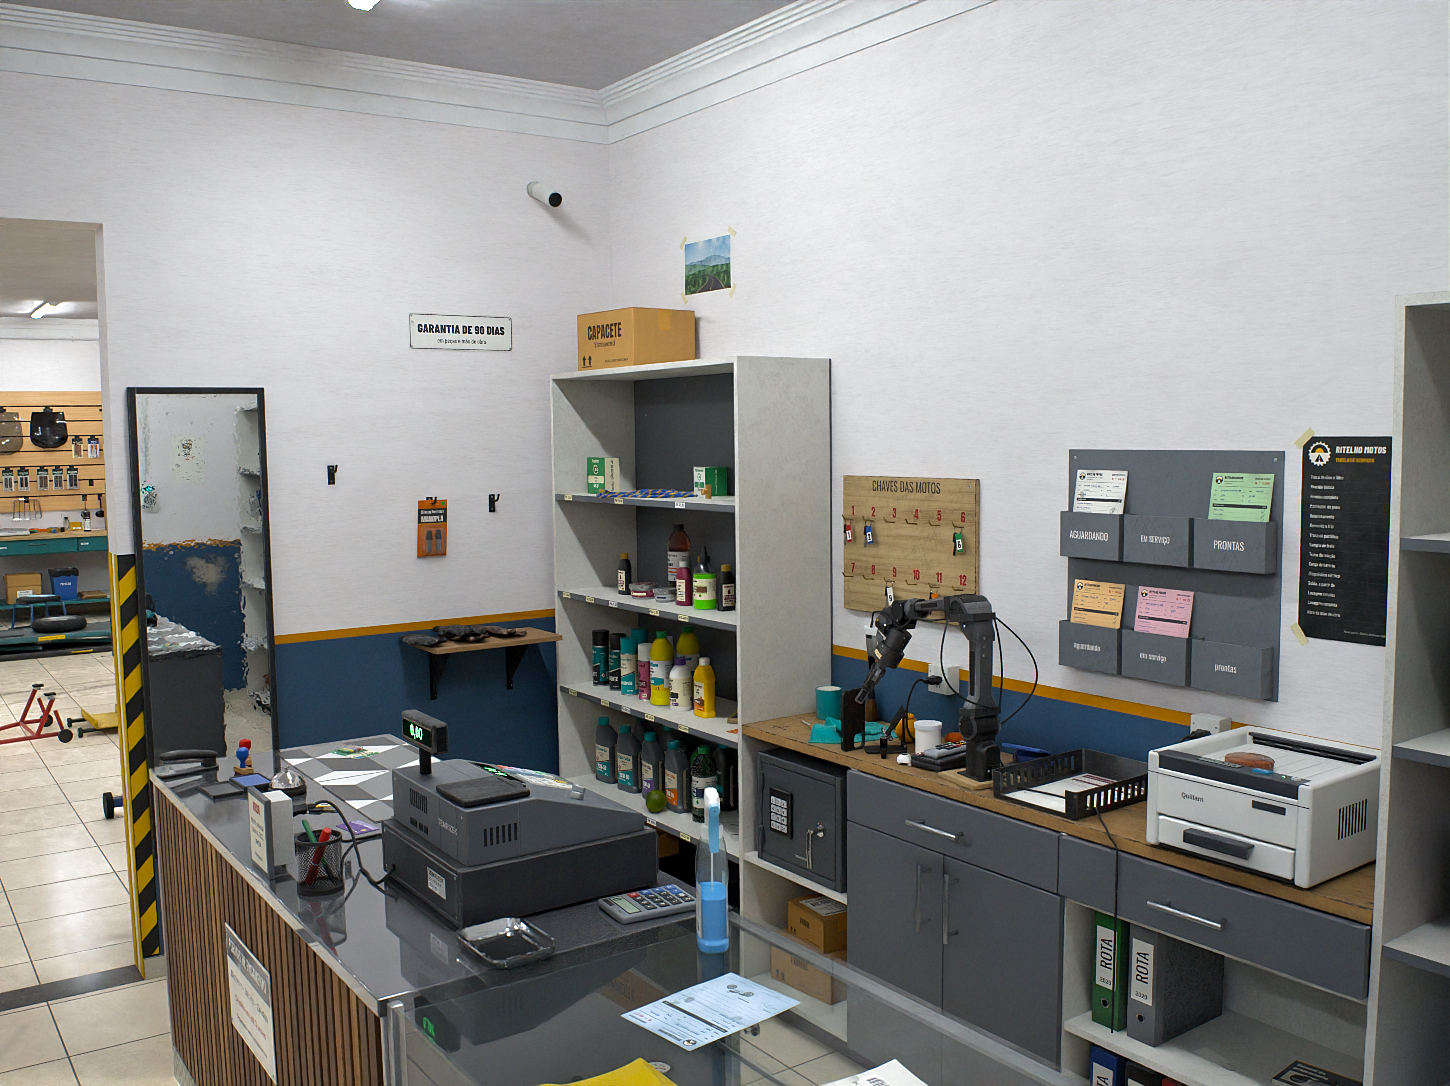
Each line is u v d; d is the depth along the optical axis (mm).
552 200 4545
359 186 4302
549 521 4803
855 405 3787
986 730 3078
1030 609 3282
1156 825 2569
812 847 3535
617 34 4032
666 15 3853
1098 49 2996
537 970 1978
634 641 4478
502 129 4581
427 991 1873
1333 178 2547
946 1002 3088
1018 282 3247
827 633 3924
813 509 3861
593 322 4411
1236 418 2765
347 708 4395
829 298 3853
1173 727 2945
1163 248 2889
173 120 3942
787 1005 1798
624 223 4787
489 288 4602
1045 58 3127
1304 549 2651
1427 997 2323
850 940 3374
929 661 3596
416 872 2225
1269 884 2377
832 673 3946
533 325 4713
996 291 3309
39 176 3734
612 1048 2068
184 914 2950
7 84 3665
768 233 4077
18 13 3595
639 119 4645
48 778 6522
